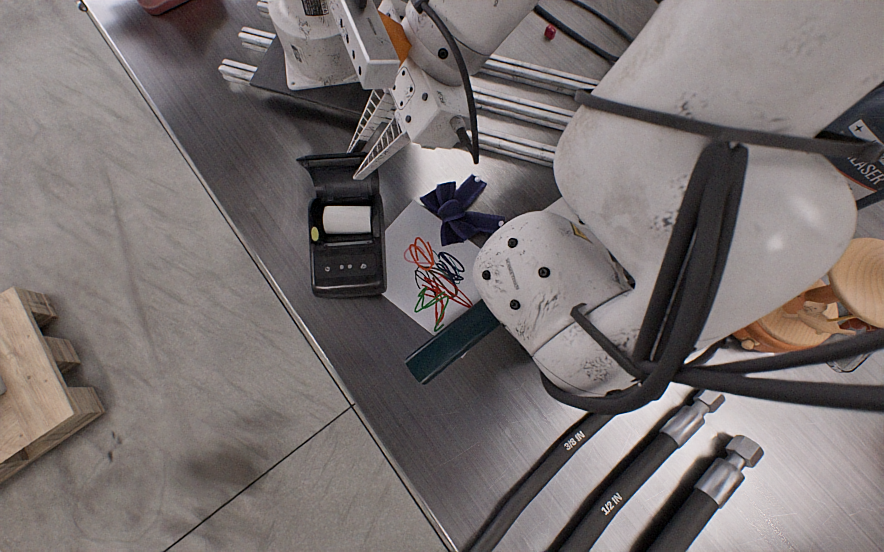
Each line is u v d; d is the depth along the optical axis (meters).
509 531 0.406
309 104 0.565
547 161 0.532
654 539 0.407
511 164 0.539
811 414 0.446
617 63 0.170
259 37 0.579
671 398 0.449
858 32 0.112
